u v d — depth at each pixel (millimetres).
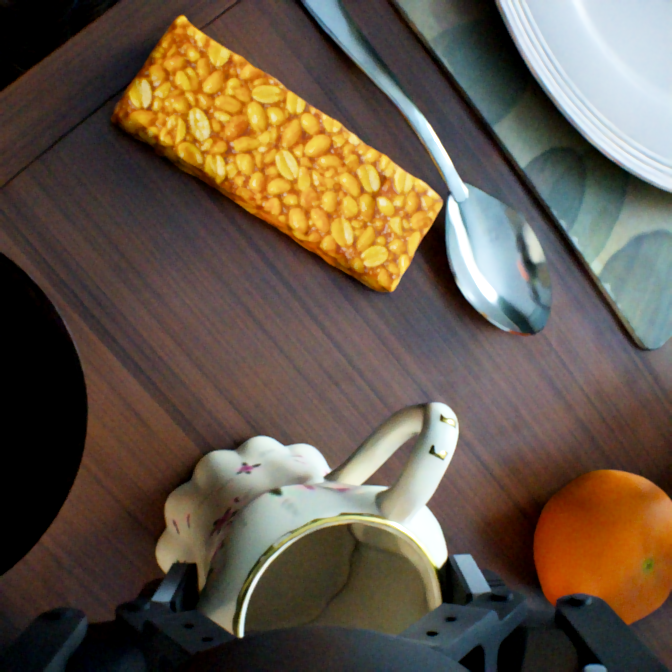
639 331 358
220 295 301
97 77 284
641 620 370
